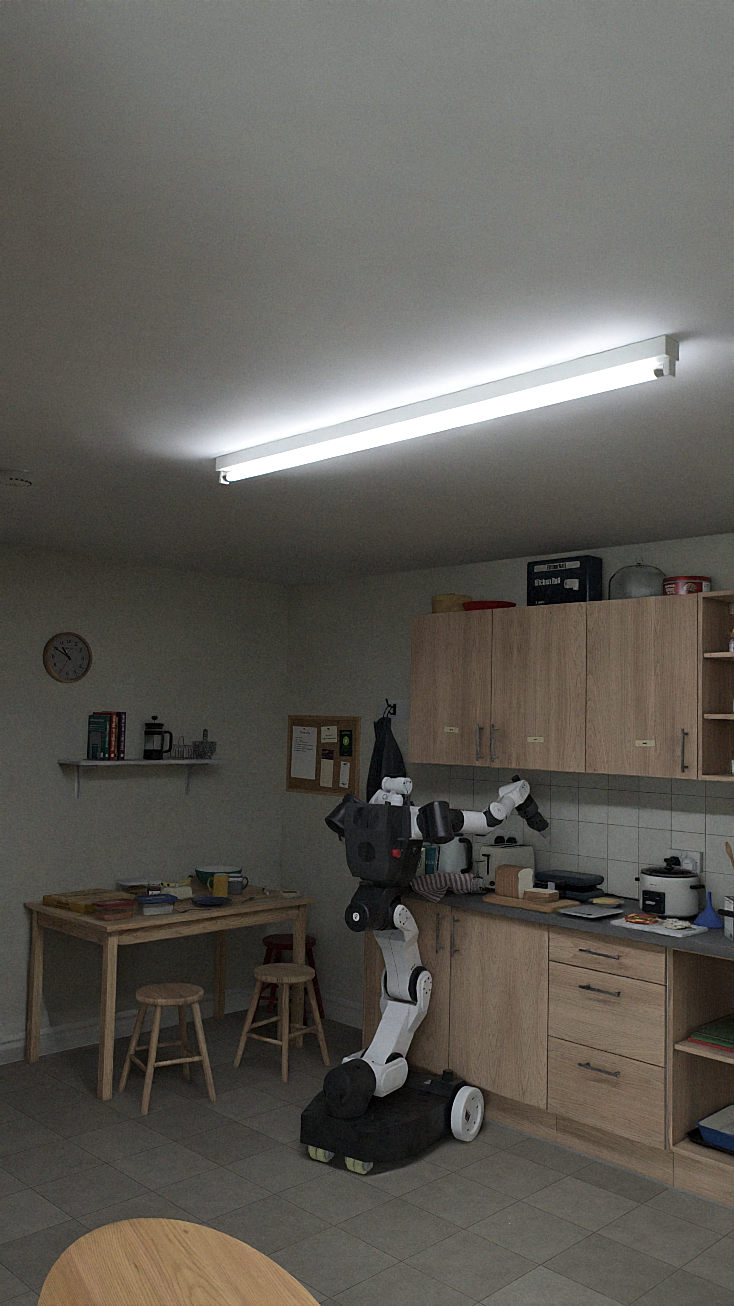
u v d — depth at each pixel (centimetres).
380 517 409.2
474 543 463.0
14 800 493.5
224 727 582.8
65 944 509.8
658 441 291.6
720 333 211.1
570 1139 399.8
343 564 534.1
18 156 150.4
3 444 311.7
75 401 267.2
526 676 454.6
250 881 592.4
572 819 468.1
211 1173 373.0
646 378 217.5
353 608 579.4
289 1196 356.5
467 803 511.8
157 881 499.6
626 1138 383.0
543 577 468.3
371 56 125.9
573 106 135.1
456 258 180.0
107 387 255.2
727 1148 362.5
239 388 253.6
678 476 331.4
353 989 560.1
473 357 228.3
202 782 570.9
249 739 595.1
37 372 245.2
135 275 190.0
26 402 269.1
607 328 209.9
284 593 617.4
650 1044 371.6
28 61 128.4
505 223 167.0
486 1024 423.8
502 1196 360.3
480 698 472.1
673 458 309.5
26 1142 396.2
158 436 298.7
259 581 604.1
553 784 476.6
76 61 128.2
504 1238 330.8
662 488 348.5
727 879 414.8
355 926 393.3
